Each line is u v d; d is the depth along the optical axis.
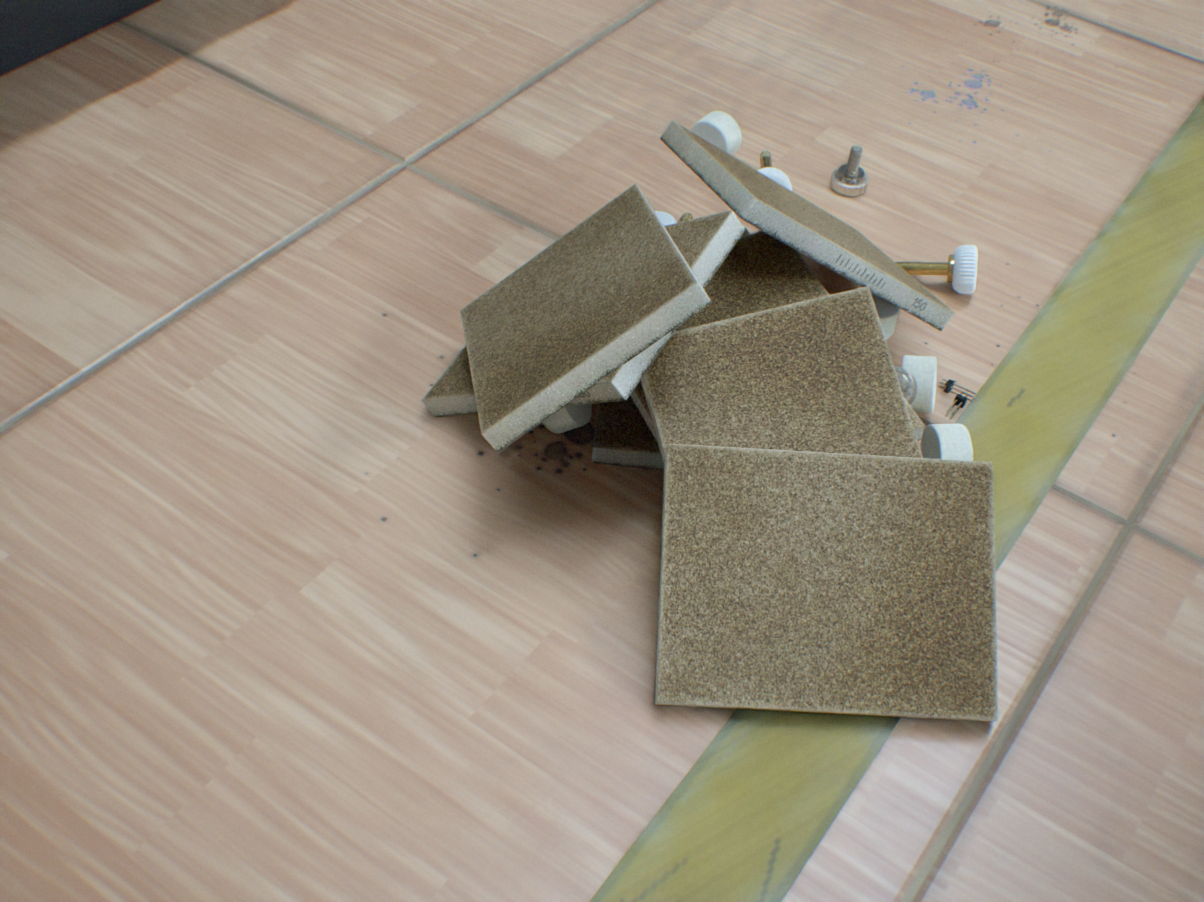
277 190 0.668
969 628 0.478
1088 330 0.632
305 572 0.506
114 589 0.495
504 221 0.663
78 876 0.419
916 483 0.489
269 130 0.704
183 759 0.449
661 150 0.714
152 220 0.646
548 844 0.437
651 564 0.520
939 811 0.454
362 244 0.643
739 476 0.487
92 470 0.534
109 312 0.599
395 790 0.446
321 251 0.638
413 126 0.715
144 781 0.443
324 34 0.773
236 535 0.516
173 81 0.729
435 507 0.533
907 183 0.708
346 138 0.703
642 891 0.426
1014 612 0.515
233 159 0.684
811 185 0.701
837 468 0.489
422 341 0.599
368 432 0.558
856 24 0.822
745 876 0.432
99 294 0.607
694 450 0.488
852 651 0.474
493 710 0.470
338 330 0.600
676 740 0.467
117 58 0.741
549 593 0.507
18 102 0.706
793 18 0.822
